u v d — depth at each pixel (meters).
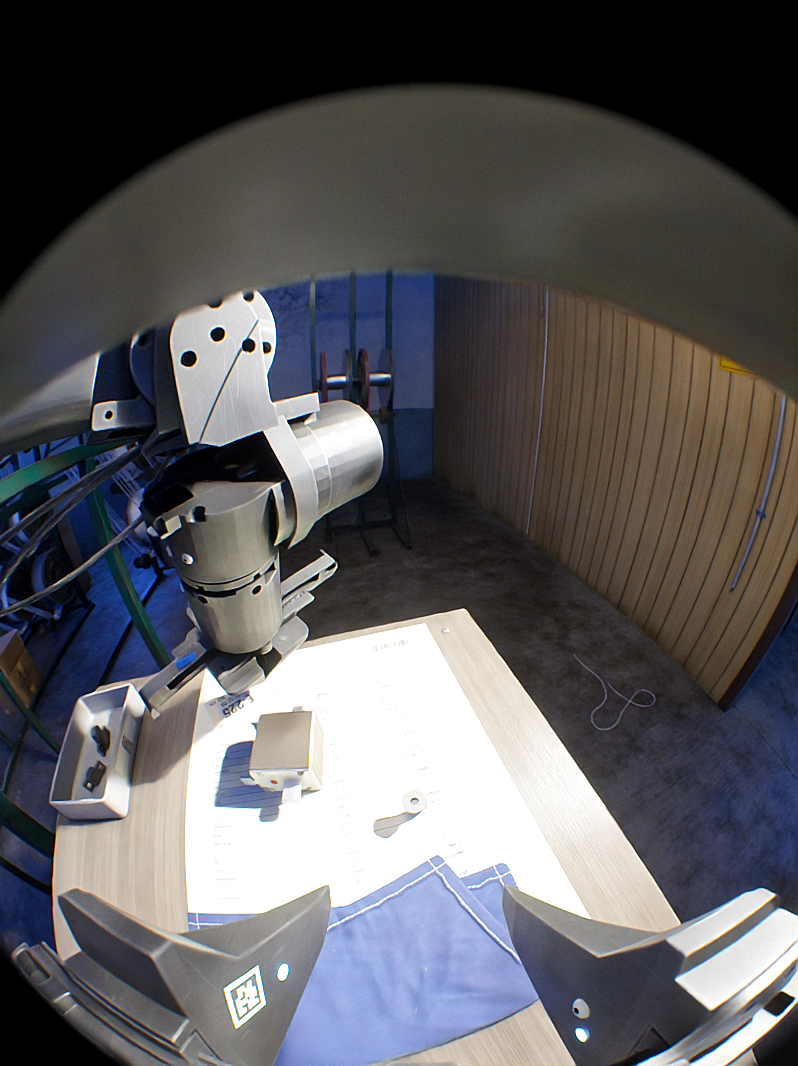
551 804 0.200
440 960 0.119
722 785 0.881
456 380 2.896
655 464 1.282
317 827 0.184
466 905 0.146
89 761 0.180
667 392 1.051
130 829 0.149
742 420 0.773
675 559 1.330
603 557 1.815
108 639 1.504
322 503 0.150
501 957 0.116
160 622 1.656
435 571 2.093
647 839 0.789
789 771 0.832
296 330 2.506
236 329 0.070
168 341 0.054
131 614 0.652
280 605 0.191
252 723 0.226
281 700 0.269
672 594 1.392
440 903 0.148
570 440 1.783
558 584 1.997
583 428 1.647
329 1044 0.064
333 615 1.719
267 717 0.219
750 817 0.742
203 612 0.147
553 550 2.257
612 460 1.533
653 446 1.254
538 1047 0.066
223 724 0.243
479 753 0.235
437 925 0.136
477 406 2.684
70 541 1.737
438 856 0.172
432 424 3.738
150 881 0.124
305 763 0.192
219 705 0.257
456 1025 0.079
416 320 2.844
